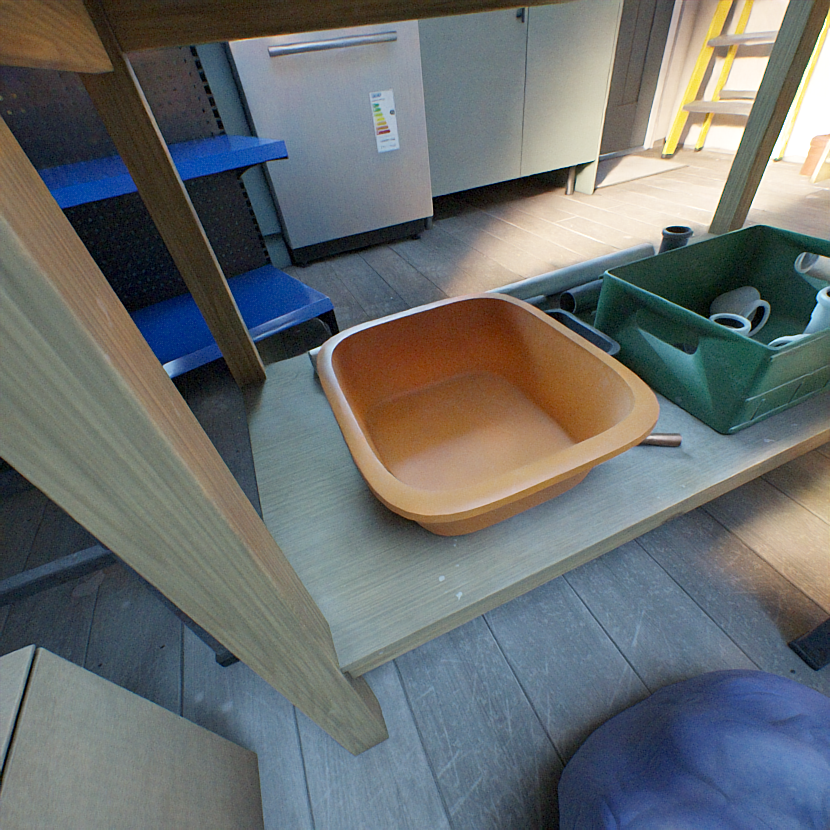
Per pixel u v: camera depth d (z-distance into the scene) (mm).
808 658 511
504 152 1767
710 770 273
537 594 614
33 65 233
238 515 208
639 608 586
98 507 157
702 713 310
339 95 1338
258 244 1335
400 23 1291
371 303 1403
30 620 666
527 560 389
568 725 494
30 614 674
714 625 560
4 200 104
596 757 361
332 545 423
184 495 169
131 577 705
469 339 588
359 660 342
